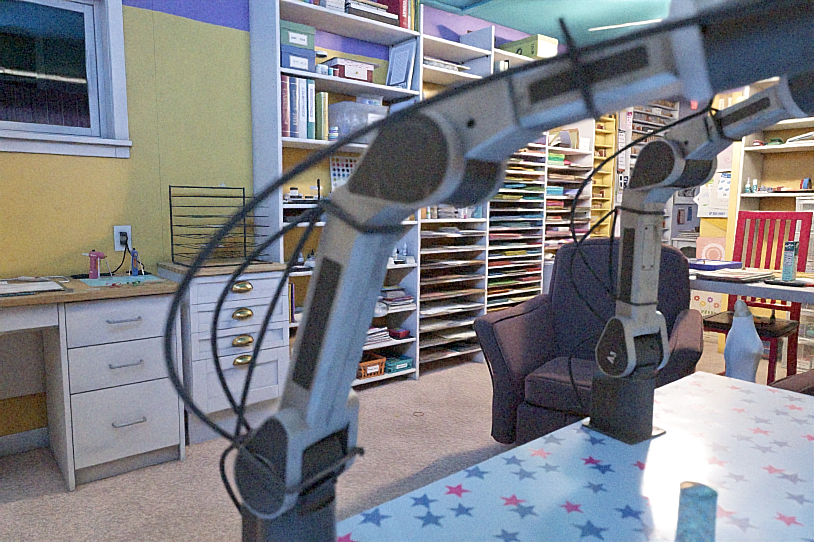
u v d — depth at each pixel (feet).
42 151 7.758
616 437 2.754
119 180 8.430
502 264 12.566
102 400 7.002
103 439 7.054
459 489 2.262
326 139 9.547
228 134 9.394
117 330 7.030
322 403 1.474
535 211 13.526
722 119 2.299
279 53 8.800
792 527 2.023
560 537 1.943
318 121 9.567
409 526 2.000
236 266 8.391
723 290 8.136
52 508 6.499
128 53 8.342
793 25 0.860
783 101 2.085
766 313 13.886
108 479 7.181
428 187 1.142
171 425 7.567
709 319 9.755
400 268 11.442
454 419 9.272
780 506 2.164
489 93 1.116
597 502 2.175
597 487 2.290
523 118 1.105
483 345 7.325
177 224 9.018
